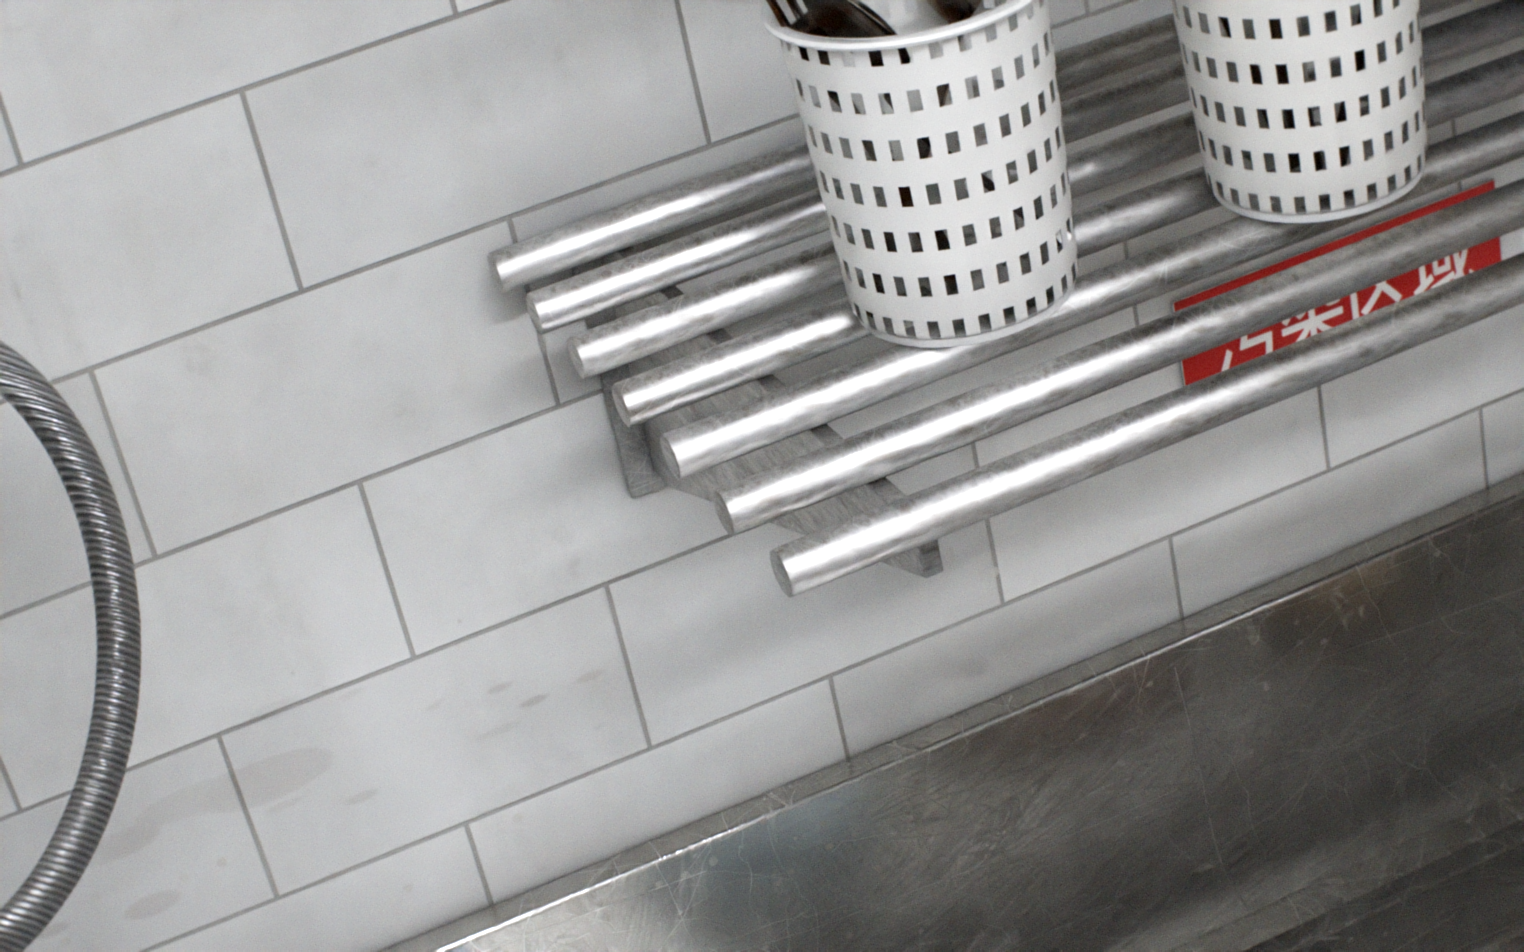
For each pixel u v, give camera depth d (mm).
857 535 1035
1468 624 1635
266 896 1423
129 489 1309
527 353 1361
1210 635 1562
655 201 1315
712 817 1501
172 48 1236
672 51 1328
